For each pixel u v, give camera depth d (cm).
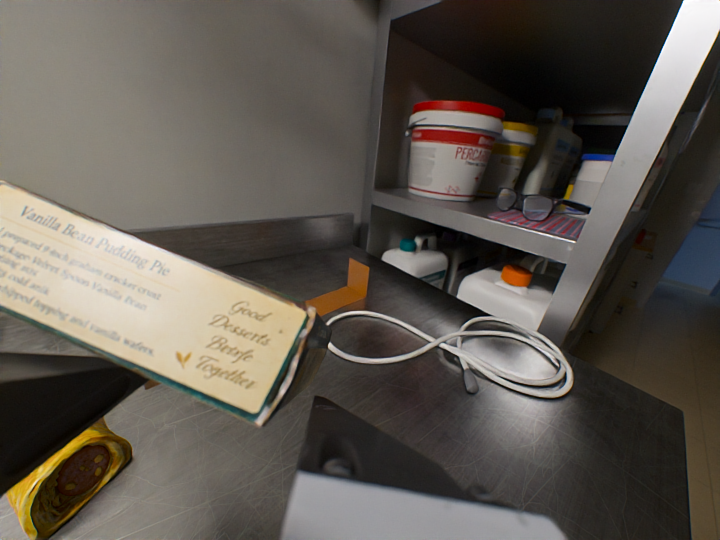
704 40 25.0
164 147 38.9
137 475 17.9
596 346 190.8
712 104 202.3
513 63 64.2
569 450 22.8
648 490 20.5
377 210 73.5
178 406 22.7
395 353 31.8
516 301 49.0
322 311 38.2
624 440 24.3
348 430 6.7
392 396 26.0
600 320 199.5
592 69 62.2
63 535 14.9
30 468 5.8
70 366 6.5
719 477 111.7
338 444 5.9
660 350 194.8
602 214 33.1
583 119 106.8
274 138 48.6
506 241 42.8
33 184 32.1
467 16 46.2
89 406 7.0
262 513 16.7
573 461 22.0
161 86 36.4
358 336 34.0
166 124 38.2
